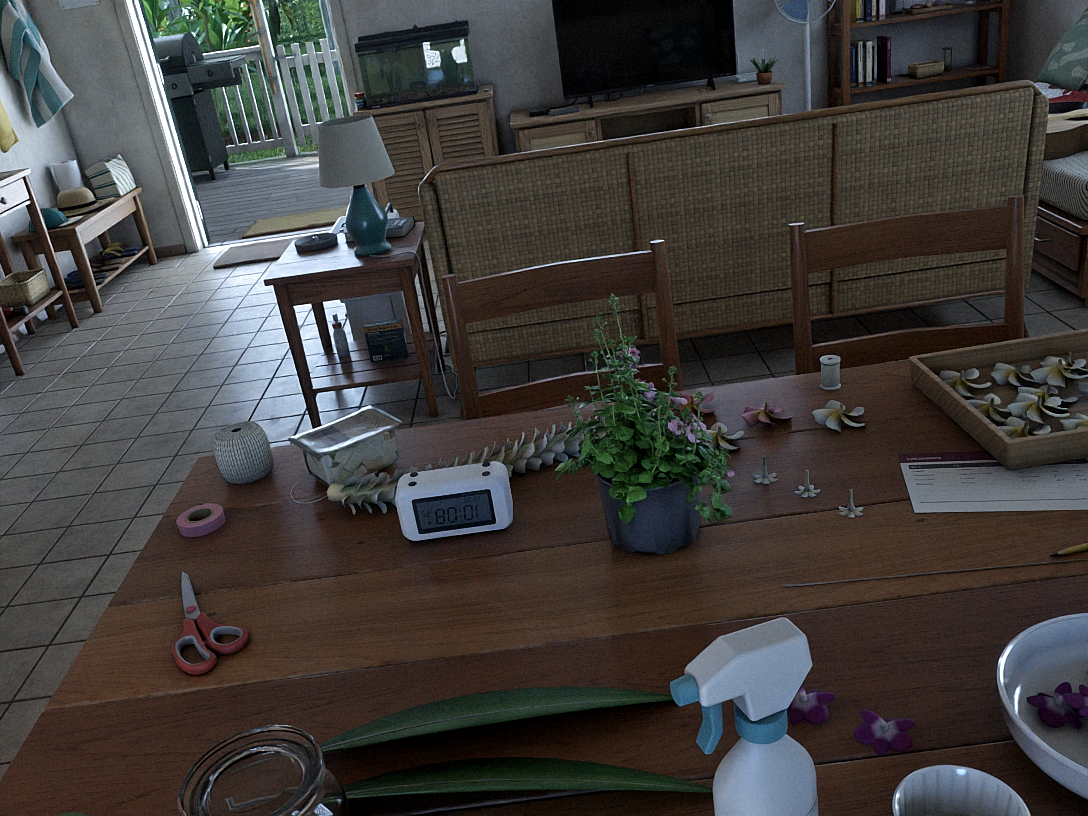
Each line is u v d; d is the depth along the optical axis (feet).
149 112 18.685
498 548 3.825
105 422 12.233
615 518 3.637
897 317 11.822
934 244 5.546
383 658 3.308
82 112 18.684
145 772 2.970
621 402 3.477
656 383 5.813
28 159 17.180
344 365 11.395
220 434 4.593
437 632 3.397
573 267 5.594
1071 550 3.301
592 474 4.254
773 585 3.378
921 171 9.818
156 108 18.690
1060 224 11.271
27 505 10.416
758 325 10.537
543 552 3.757
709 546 3.642
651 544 3.613
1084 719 2.626
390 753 2.902
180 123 26.642
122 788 2.922
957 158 9.769
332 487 4.253
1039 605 3.101
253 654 3.426
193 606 3.683
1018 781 2.509
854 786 2.564
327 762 2.904
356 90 18.637
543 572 3.636
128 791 2.907
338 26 18.160
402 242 10.846
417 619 3.480
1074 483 3.687
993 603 3.139
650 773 2.687
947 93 9.512
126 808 2.846
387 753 2.904
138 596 3.866
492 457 4.294
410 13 18.142
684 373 11.188
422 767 2.817
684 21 17.679
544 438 4.317
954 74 18.058
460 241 9.971
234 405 12.162
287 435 11.131
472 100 17.663
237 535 4.195
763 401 4.667
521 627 3.358
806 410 4.523
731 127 9.572
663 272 5.579
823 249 5.536
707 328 10.572
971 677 2.860
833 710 2.816
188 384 13.052
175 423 11.899
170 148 19.070
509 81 18.693
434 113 17.674
